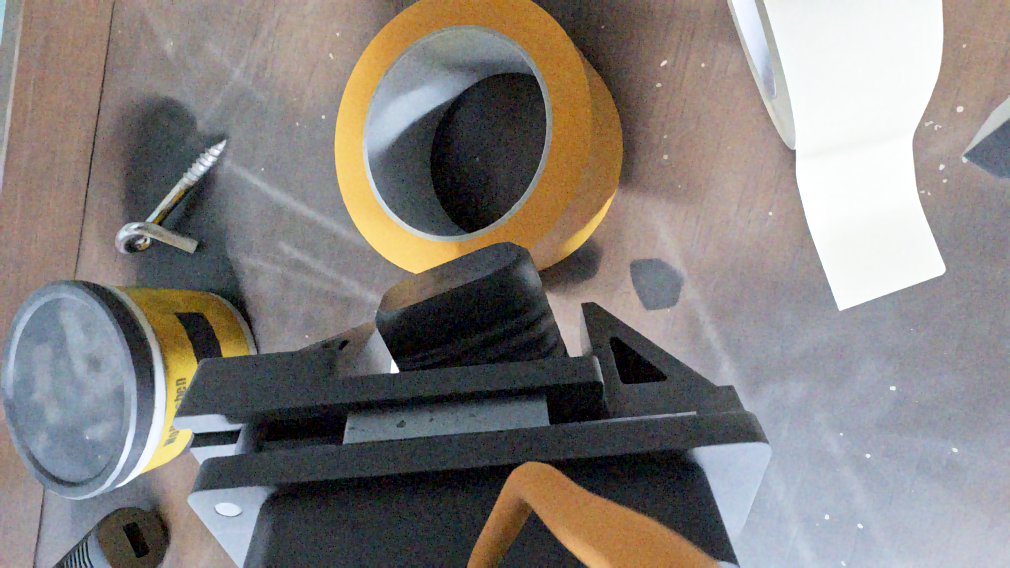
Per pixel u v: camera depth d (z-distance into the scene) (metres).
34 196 0.359
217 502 0.105
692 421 0.106
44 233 0.369
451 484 0.104
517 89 0.261
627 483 0.102
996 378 0.193
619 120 0.241
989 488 0.194
